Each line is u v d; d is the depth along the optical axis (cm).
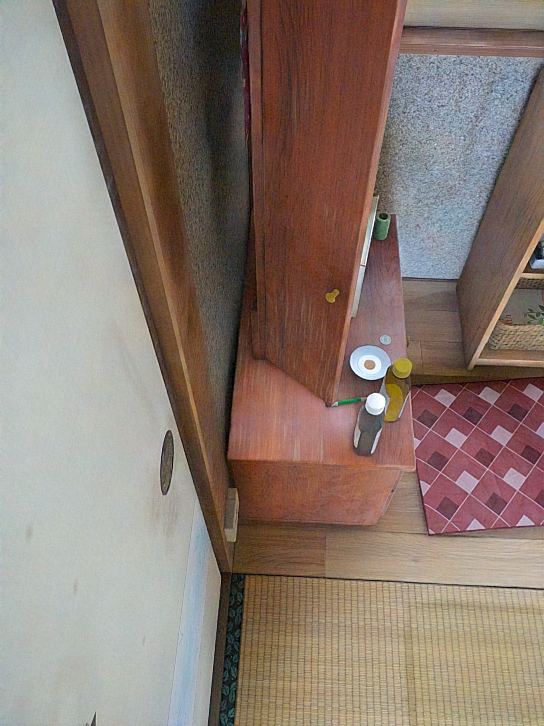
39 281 32.3
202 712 113.3
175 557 77.3
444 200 161.0
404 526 146.5
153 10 50.6
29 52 29.9
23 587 31.9
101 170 41.7
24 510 31.6
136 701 59.0
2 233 28.0
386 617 135.7
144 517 59.1
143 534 58.9
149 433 59.6
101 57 36.7
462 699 127.3
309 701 127.0
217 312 102.8
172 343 62.3
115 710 51.4
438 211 164.3
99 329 42.7
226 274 114.1
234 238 126.2
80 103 37.1
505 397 161.0
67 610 38.7
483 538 145.0
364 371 121.7
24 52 29.4
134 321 52.1
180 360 64.9
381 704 126.8
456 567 141.4
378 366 122.4
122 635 52.6
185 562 85.5
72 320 37.4
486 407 159.5
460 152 148.2
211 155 87.8
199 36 73.4
